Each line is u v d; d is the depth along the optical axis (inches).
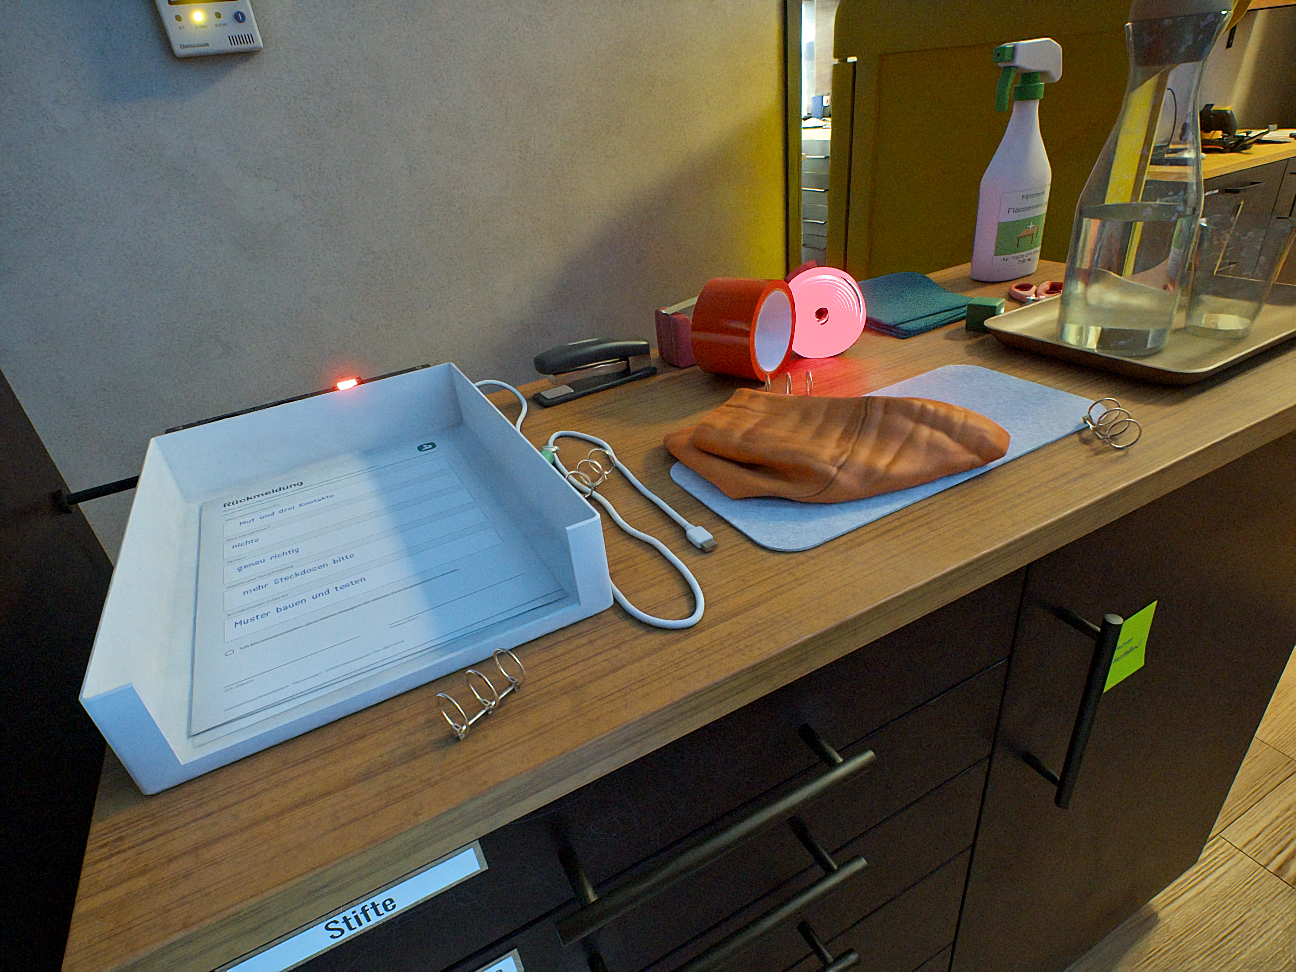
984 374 26.33
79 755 19.27
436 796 12.88
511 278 64.67
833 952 23.56
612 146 64.12
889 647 17.87
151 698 15.35
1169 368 23.27
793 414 21.62
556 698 14.66
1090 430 22.01
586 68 60.52
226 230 53.45
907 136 60.49
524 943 15.87
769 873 19.59
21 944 14.37
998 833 26.03
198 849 12.44
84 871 12.30
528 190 62.30
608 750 13.92
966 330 30.91
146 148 49.46
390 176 57.01
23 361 50.98
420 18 53.75
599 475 22.93
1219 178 79.96
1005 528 18.07
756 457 20.38
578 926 13.78
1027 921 31.70
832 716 17.93
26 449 22.56
